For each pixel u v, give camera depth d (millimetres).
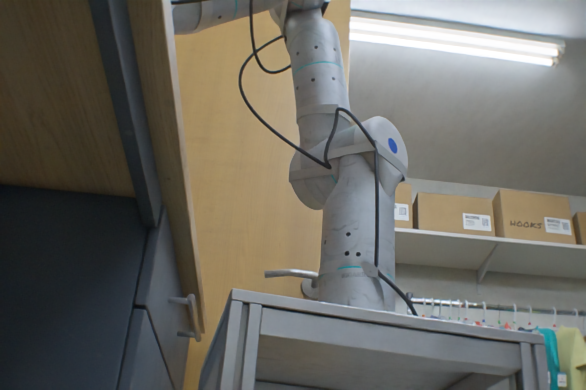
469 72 3009
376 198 1032
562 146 3450
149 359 898
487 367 844
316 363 982
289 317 795
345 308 819
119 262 870
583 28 2725
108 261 869
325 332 798
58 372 784
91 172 876
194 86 1818
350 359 957
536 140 3419
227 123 1759
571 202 3827
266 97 1816
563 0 2603
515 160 3584
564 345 2774
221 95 1808
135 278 861
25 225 882
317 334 794
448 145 3501
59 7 621
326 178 1153
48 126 790
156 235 899
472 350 840
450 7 2681
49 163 862
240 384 739
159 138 802
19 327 807
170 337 1084
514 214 3311
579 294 3510
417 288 3427
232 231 1589
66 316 822
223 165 1687
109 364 797
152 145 810
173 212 958
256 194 1649
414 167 3695
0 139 818
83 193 918
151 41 659
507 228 3261
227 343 755
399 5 2689
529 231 3269
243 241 1577
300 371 1022
